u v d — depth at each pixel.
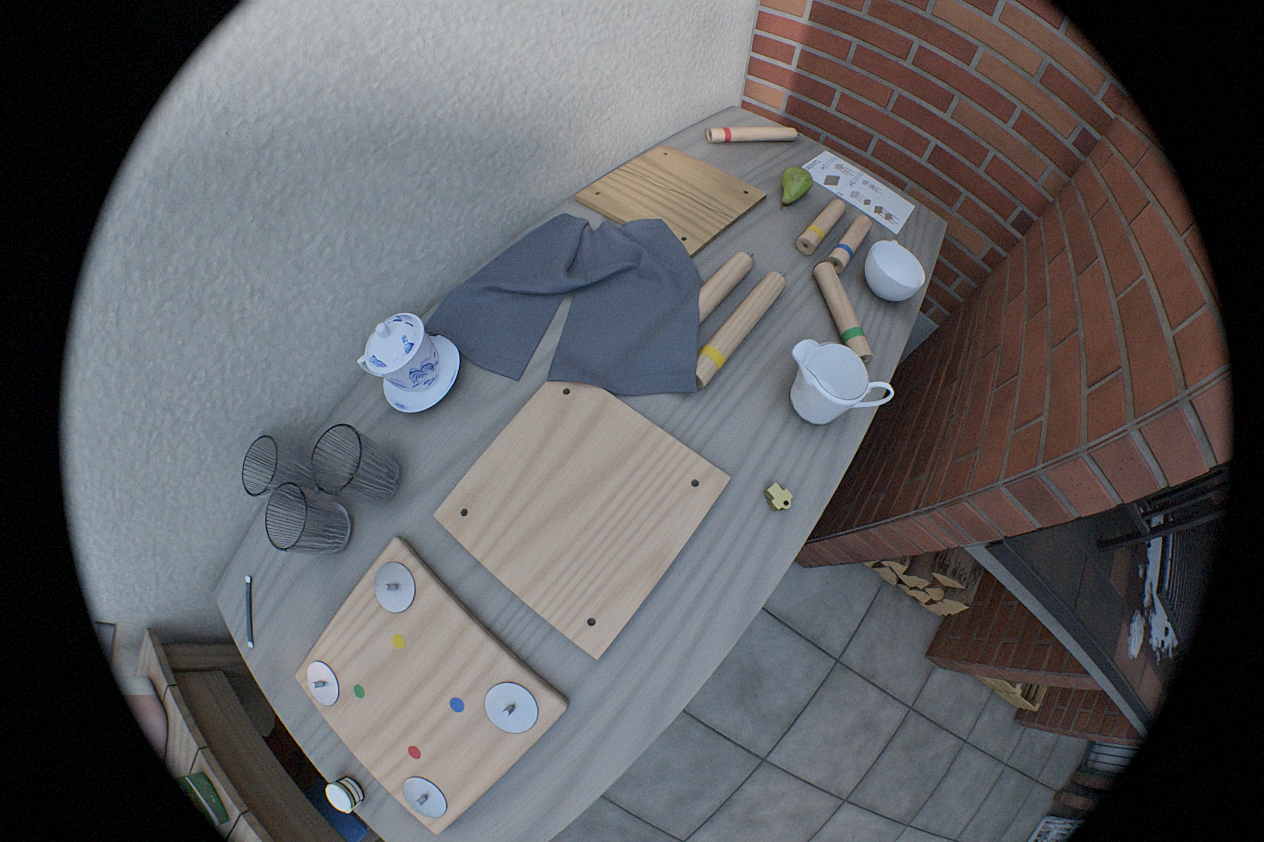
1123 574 0.366
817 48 0.578
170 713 0.171
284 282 0.312
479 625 0.375
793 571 1.151
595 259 0.565
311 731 0.307
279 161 0.221
